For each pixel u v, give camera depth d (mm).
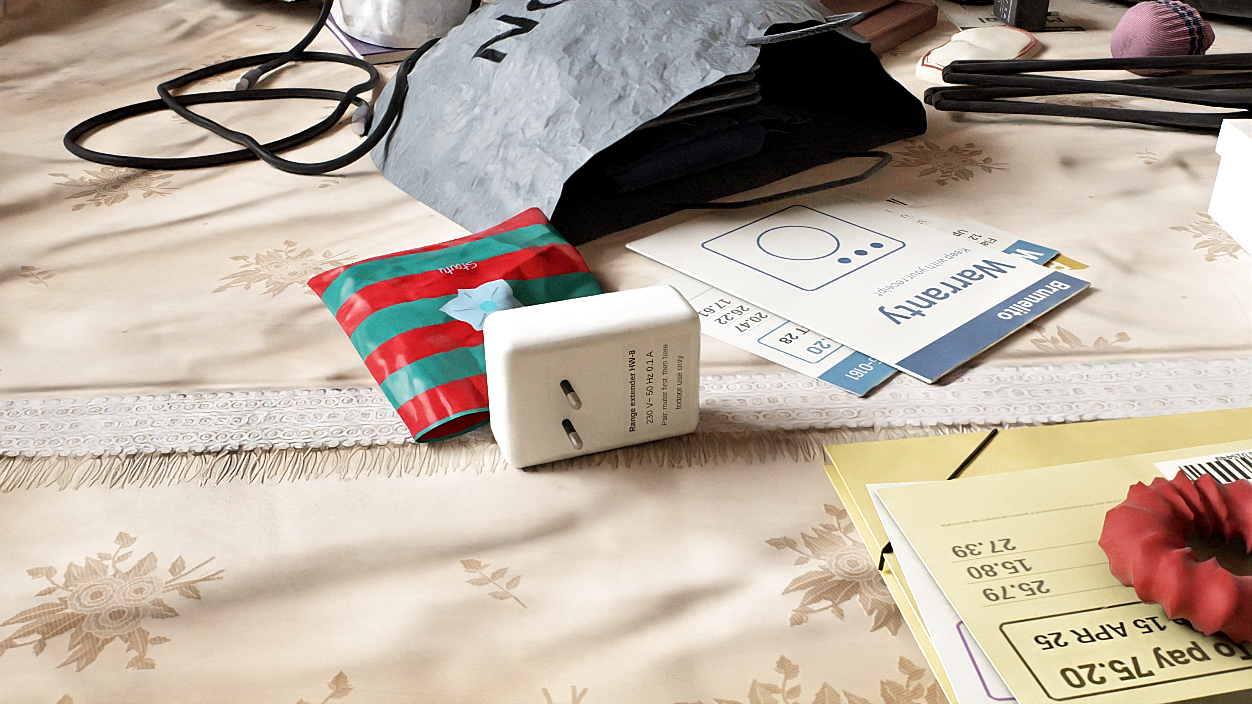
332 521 467
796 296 626
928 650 398
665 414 504
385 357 552
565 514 470
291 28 1132
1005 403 539
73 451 510
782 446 510
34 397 550
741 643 407
